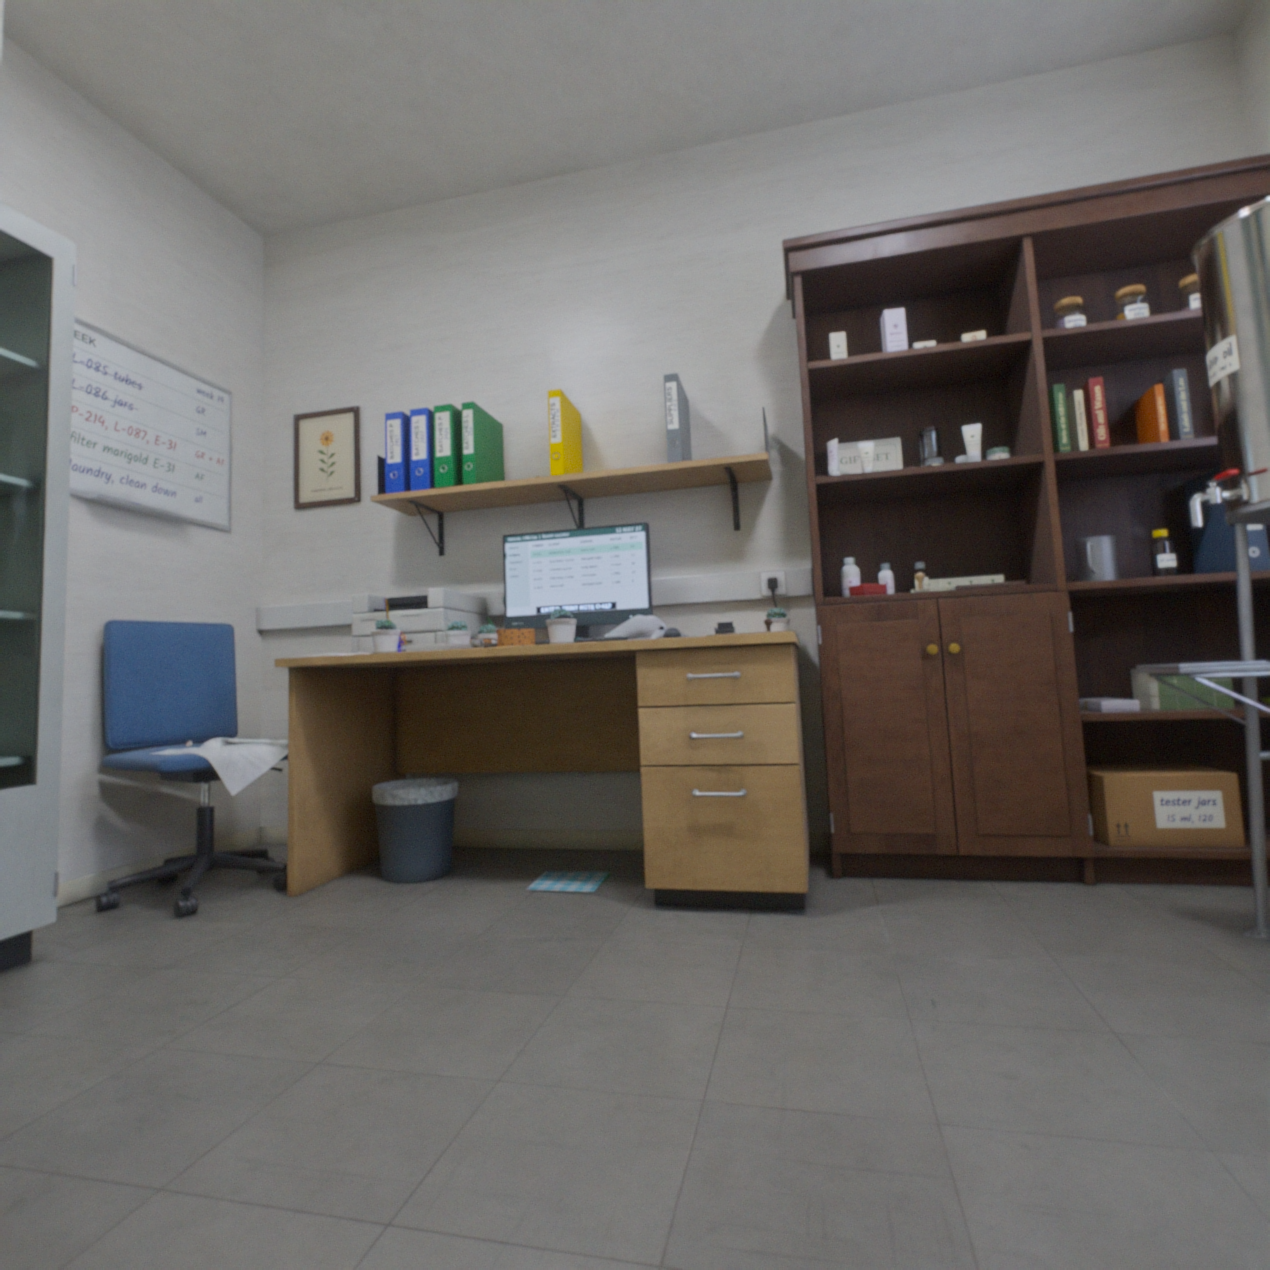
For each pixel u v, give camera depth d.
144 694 2.573
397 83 2.634
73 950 1.955
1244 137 2.509
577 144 2.966
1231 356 1.664
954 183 2.736
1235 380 1.657
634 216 3.043
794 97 2.763
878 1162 0.987
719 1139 1.050
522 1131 1.089
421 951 1.841
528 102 2.741
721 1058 1.270
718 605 2.825
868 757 2.300
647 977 1.625
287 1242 0.890
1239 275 1.642
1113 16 2.464
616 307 3.030
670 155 3.026
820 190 2.859
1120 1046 1.252
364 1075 1.265
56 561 1.956
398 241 3.316
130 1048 1.398
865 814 2.288
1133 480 2.487
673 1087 1.188
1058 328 2.292
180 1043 1.410
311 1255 0.868
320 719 2.548
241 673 3.189
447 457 2.825
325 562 3.272
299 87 2.636
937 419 2.661
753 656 2.055
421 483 2.849
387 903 2.260
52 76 2.539
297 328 3.412
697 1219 0.898
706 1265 0.828
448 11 2.359
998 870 2.231
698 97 2.746
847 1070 1.215
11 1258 0.884
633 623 2.469
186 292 3.036
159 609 2.810
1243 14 2.474
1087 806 2.143
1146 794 2.157
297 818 2.406
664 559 2.892
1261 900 1.716
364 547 3.229
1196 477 2.340
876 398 2.720
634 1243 0.864
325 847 2.531
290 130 2.837
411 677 2.994
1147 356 2.479
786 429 2.816
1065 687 2.183
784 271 2.633
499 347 3.147
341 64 2.545
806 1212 0.902
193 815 2.901
